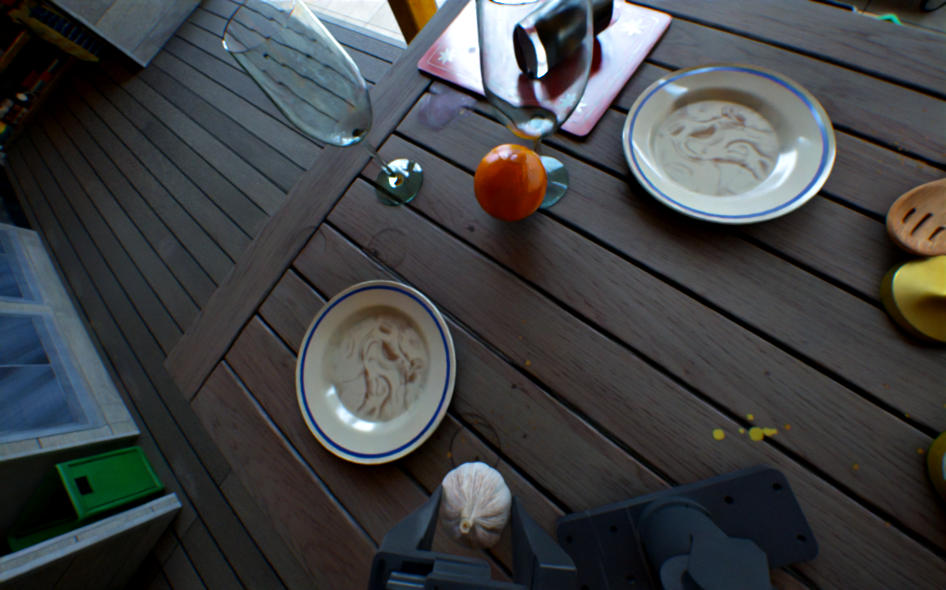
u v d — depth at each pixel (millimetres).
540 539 161
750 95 283
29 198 2087
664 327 267
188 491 1189
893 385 219
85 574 954
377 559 133
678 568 150
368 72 1508
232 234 1463
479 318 308
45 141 2240
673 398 253
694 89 296
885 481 207
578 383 273
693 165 288
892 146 257
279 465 320
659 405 254
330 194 391
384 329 323
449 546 265
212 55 1932
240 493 1133
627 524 230
